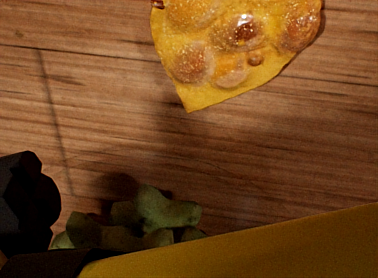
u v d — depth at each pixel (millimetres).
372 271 69
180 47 195
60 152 256
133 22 201
